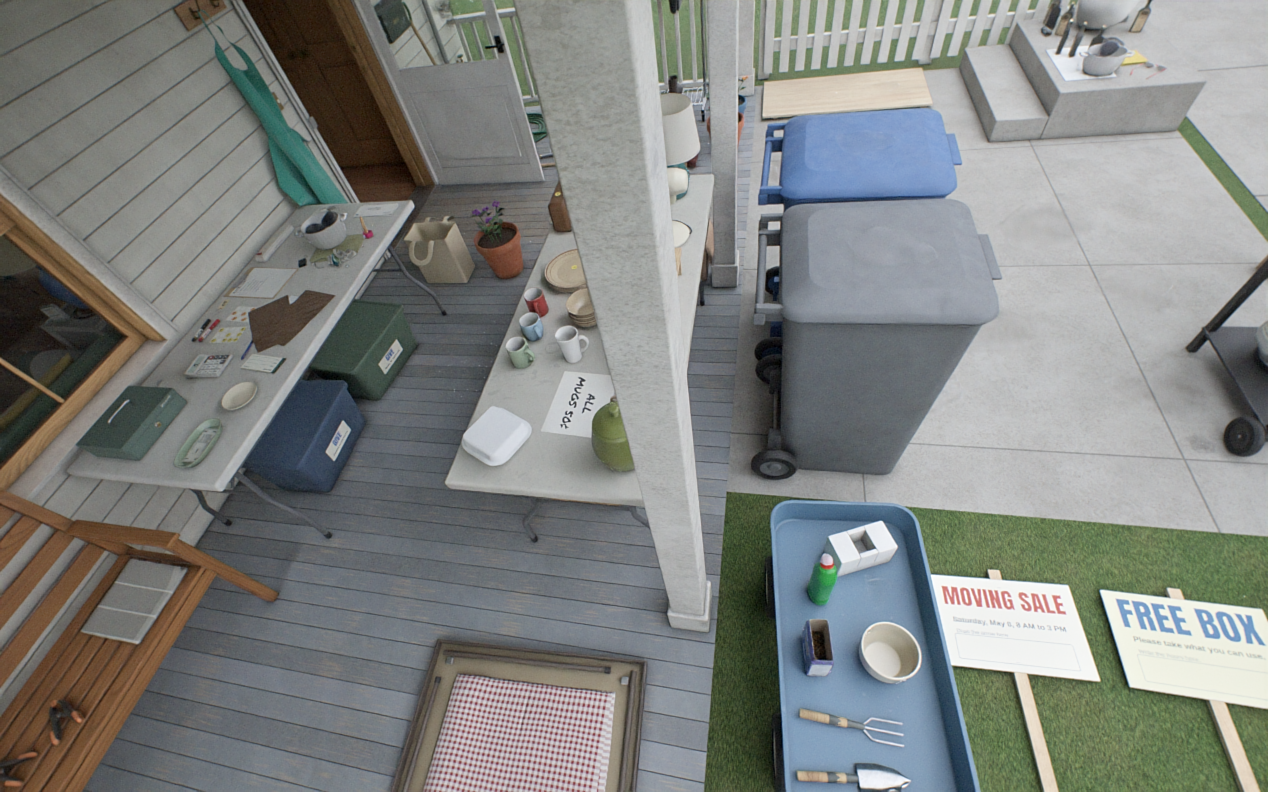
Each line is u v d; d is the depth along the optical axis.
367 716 2.155
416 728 2.088
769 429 2.414
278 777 2.075
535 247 3.881
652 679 2.067
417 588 2.449
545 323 2.266
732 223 2.969
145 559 2.267
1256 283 2.209
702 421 2.742
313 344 2.445
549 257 2.537
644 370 0.973
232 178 2.890
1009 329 2.773
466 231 4.155
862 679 1.690
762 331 3.042
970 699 1.866
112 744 2.253
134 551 2.318
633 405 1.062
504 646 2.184
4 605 1.986
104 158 2.325
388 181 4.856
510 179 4.443
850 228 1.857
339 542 2.663
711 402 2.804
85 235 2.273
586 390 2.006
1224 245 2.872
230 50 2.845
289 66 4.475
